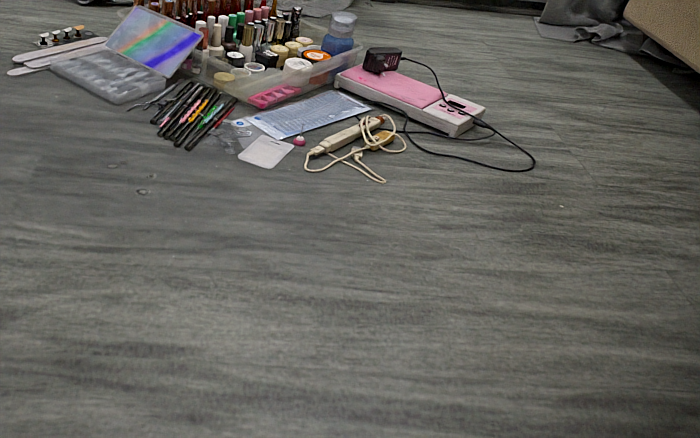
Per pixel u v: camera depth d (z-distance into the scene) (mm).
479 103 1162
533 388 621
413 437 559
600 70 1377
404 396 594
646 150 1082
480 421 581
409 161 956
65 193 789
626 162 1037
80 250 706
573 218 880
